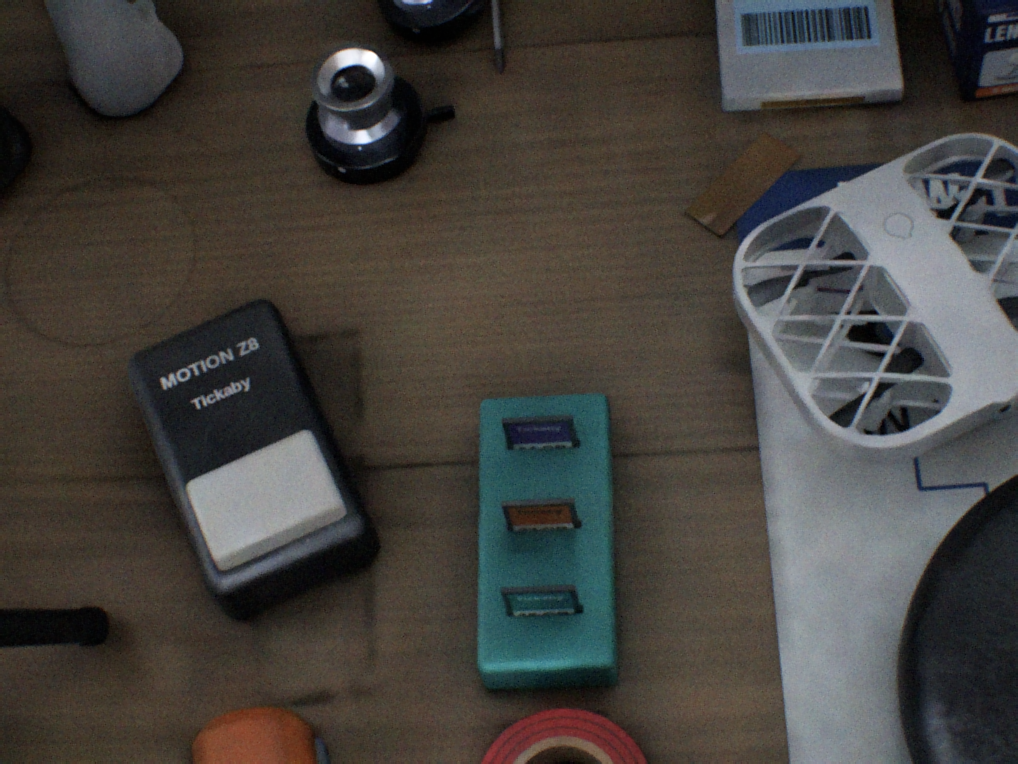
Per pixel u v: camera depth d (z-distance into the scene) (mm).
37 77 733
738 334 638
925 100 677
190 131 710
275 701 592
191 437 609
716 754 567
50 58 737
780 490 607
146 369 624
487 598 578
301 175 693
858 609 583
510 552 584
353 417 640
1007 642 539
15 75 735
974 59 650
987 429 608
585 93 696
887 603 583
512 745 558
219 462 604
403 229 676
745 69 681
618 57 703
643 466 618
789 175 667
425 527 616
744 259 624
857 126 675
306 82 715
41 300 680
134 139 712
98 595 618
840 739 563
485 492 596
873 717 566
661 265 655
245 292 671
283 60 722
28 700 602
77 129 718
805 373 591
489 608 576
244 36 730
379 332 656
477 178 683
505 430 589
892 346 585
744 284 623
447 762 576
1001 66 655
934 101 676
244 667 599
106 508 634
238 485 590
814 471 608
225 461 603
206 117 713
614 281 654
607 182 675
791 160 669
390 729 583
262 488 588
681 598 593
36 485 642
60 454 647
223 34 732
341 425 639
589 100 695
